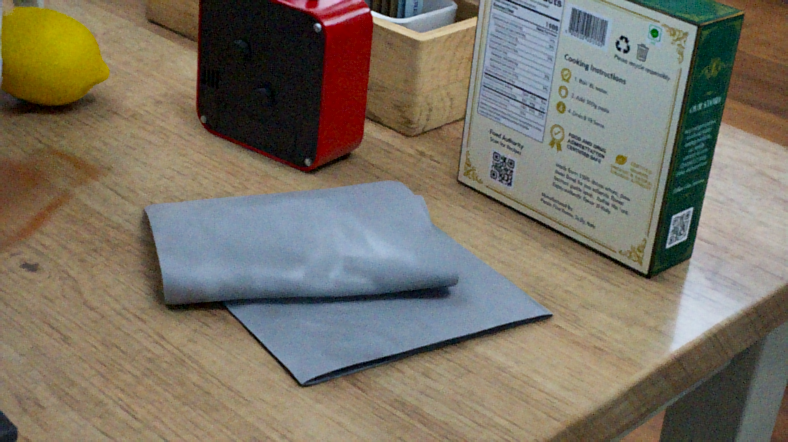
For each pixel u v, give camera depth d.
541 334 0.616
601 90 0.659
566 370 0.591
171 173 0.725
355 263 0.619
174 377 0.560
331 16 0.705
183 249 0.614
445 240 0.679
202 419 0.537
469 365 0.588
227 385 0.558
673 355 0.612
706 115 0.646
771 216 0.746
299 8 0.705
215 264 0.605
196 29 0.896
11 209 0.674
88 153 0.738
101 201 0.690
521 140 0.705
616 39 0.645
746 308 0.655
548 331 0.618
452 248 0.672
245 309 0.607
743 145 0.830
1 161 0.720
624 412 0.593
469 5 0.835
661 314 0.641
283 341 0.585
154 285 0.623
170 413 0.538
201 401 0.547
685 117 0.633
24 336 0.577
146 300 0.611
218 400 0.549
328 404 0.553
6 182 0.698
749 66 3.177
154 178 0.718
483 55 0.709
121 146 0.749
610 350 0.609
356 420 0.545
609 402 0.578
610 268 0.676
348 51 0.719
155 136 0.764
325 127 0.725
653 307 0.646
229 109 0.760
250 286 0.604
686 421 0.839
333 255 0.622
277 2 0.713
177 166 0.733
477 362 0.591
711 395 0.820
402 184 0.706
